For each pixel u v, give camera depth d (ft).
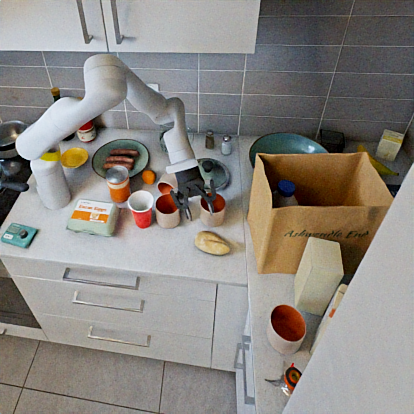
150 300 3.684
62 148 4.698
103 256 3.368
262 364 2.576
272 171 3.174
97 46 3.015
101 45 3.003
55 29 2.982
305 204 3.420
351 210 2.578
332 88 4.030
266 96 4.237
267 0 3.557
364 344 0.970
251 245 3.358
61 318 4.361
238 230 3.500
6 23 3.024
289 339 2.692
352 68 3.845
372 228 2.698
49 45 3.087
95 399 4.723
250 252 3.300
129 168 4.197
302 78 4.016
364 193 3.008
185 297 3.521
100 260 3.336
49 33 3.015
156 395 4.714
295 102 4.221
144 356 4.681
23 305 4.309
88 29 2.931
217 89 4.291
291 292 2.978
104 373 4.956
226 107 4.430
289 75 4.020
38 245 3.514
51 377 4.960
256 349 2.656
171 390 4.747
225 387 4.734
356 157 3.036
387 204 2.666
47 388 4.858
